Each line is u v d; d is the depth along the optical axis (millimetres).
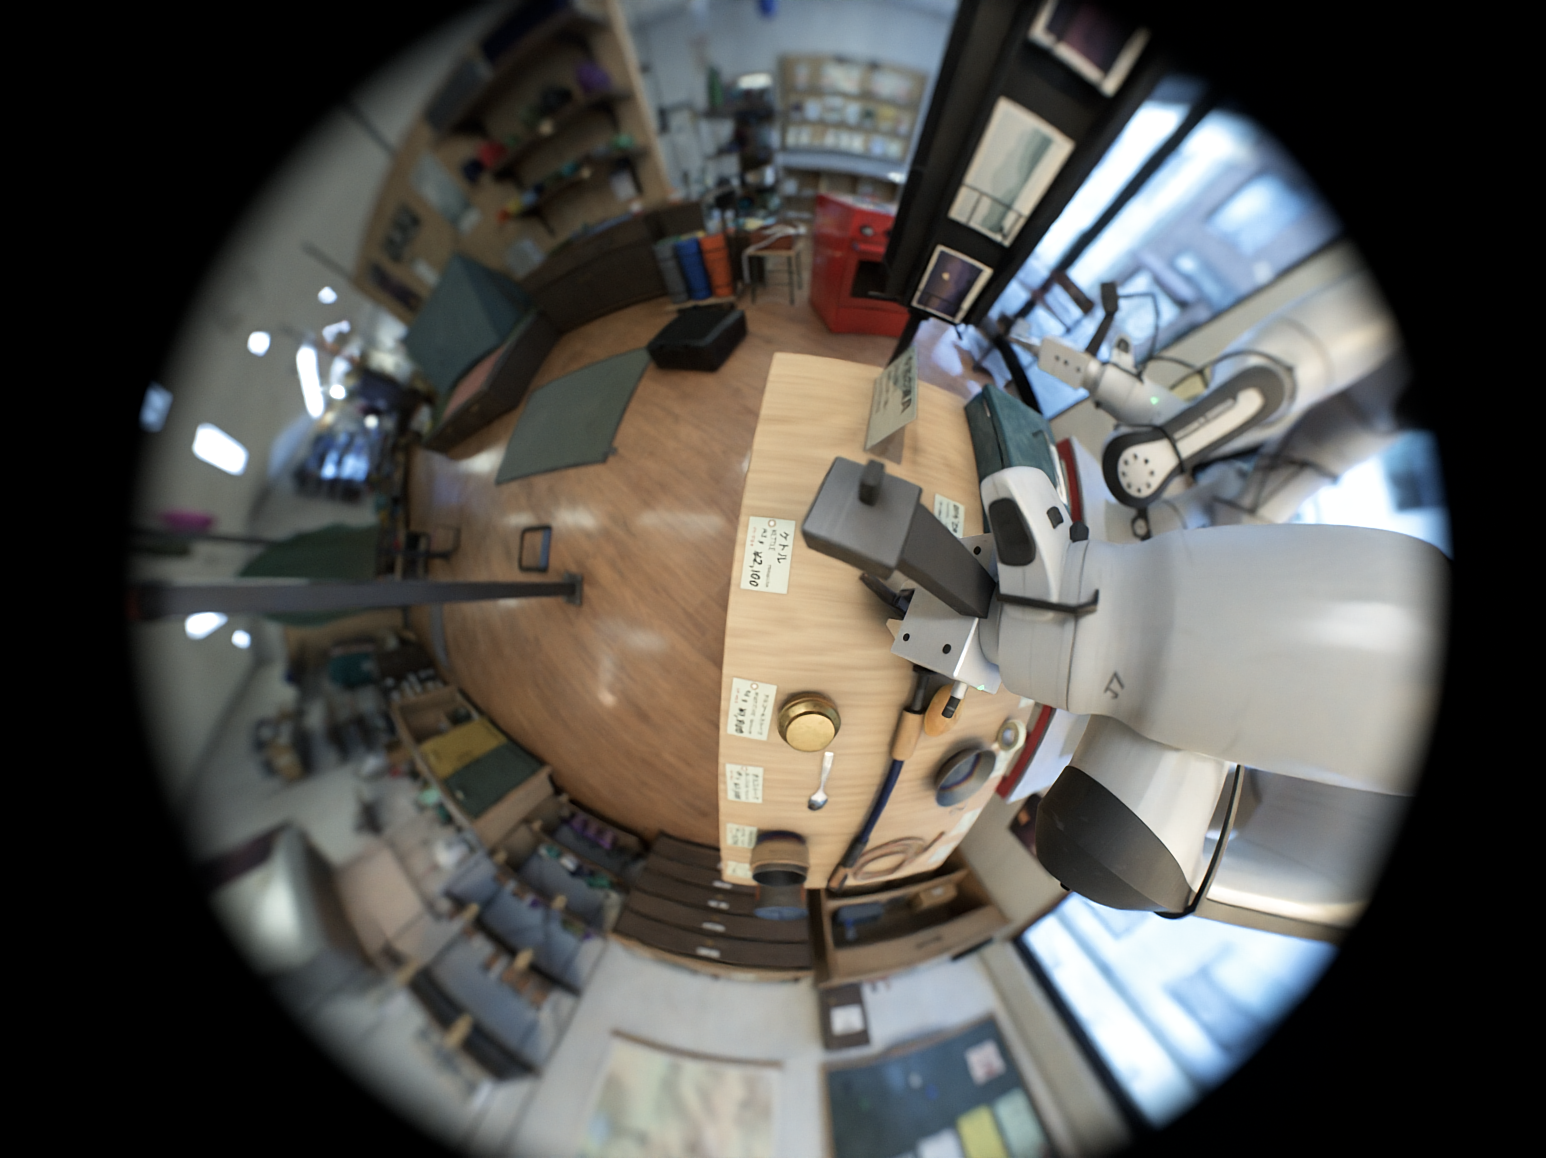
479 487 1022
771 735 303
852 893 735
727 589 1022
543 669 1022
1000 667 100
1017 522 82
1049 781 296
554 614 1022
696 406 1022
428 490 1022
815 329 1022
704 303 941
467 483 1022
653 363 1022
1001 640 98
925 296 210
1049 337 107
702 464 1022
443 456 1022
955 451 303
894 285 213
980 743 303
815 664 303
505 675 1022
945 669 135
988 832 719
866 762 303
